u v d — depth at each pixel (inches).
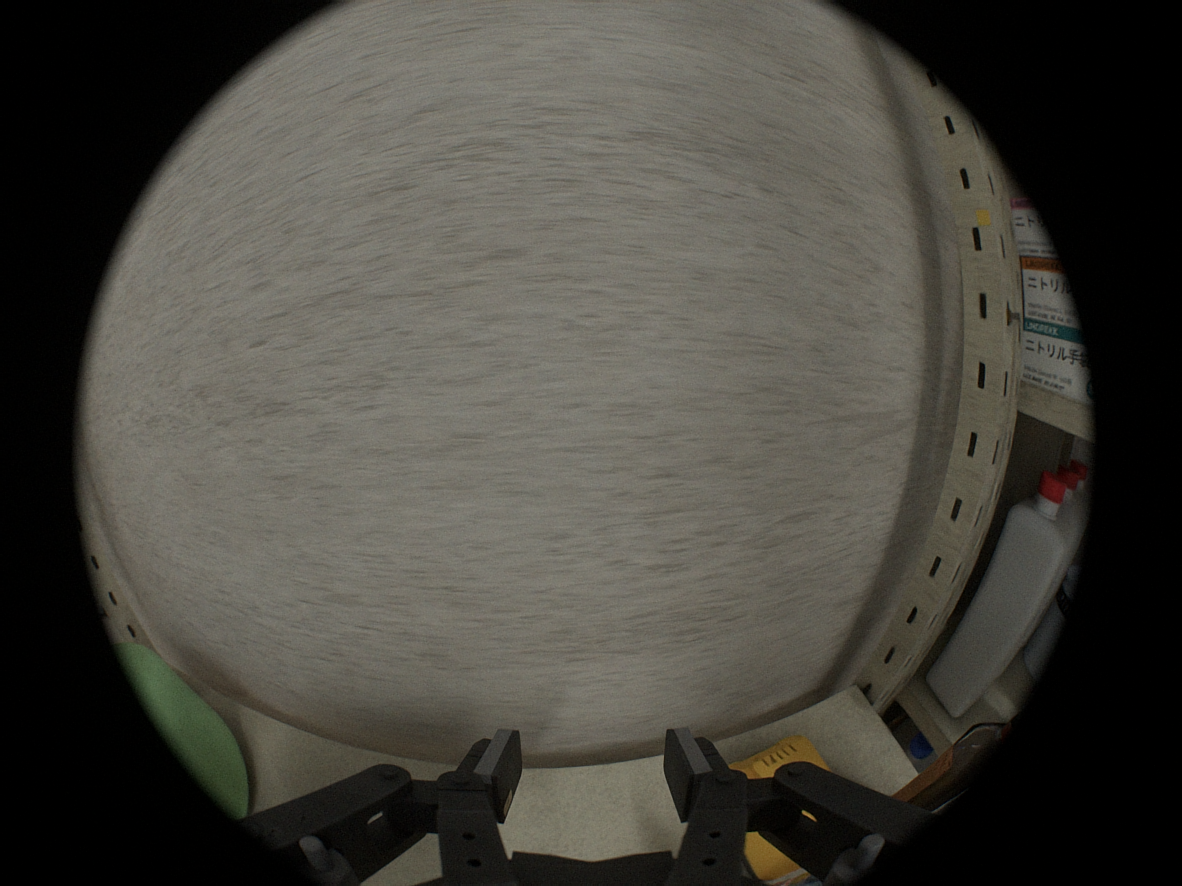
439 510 7.38
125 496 5.74
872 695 8.91
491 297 6.29
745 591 9.01
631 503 7.79
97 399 4.32
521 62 4.58
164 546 6.65
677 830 6.13
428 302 6.16
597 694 9.68
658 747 11.42
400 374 6.49
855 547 9.26
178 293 4.67
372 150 4.90
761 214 6.20
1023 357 6.14
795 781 2.08
